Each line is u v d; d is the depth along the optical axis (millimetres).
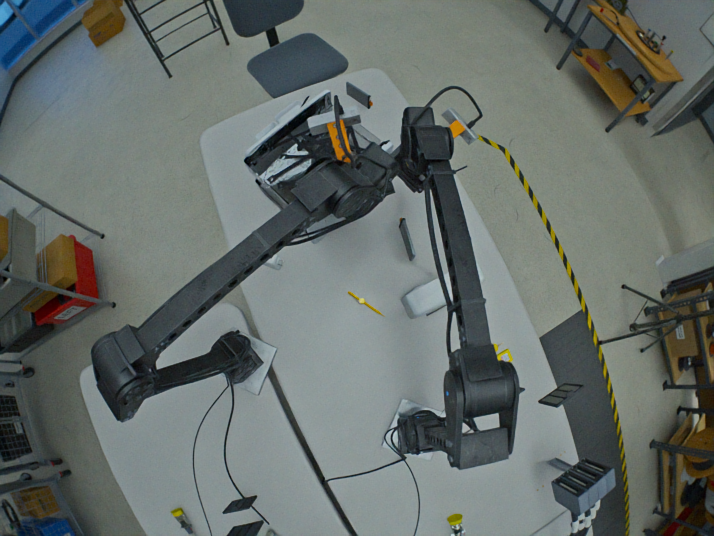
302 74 1482
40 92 2315
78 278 1423
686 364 1310
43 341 1639
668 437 1376
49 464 1288
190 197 1836
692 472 897
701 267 1217
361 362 901
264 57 1525
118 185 1883
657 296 1635
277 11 1318
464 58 2072
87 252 1607
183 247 1766
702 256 1190
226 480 821
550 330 1616
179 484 812
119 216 1828
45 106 2217
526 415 849
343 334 919
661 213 1779
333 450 845
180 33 2260
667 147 1941
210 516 787
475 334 389
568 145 1894
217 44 2170
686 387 1229
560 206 1787
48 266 1297
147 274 1734
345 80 1123
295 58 1518
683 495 960
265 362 888
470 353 371
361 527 783
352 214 512
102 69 2240
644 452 1379
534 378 874
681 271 1425
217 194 1023
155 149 1934
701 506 878
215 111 1983
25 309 1267
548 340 1604
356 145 891
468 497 796
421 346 907
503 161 1856
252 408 874
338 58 1502
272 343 916
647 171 1865
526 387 869
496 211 1780
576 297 1658
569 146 1892
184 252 1759
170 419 863
